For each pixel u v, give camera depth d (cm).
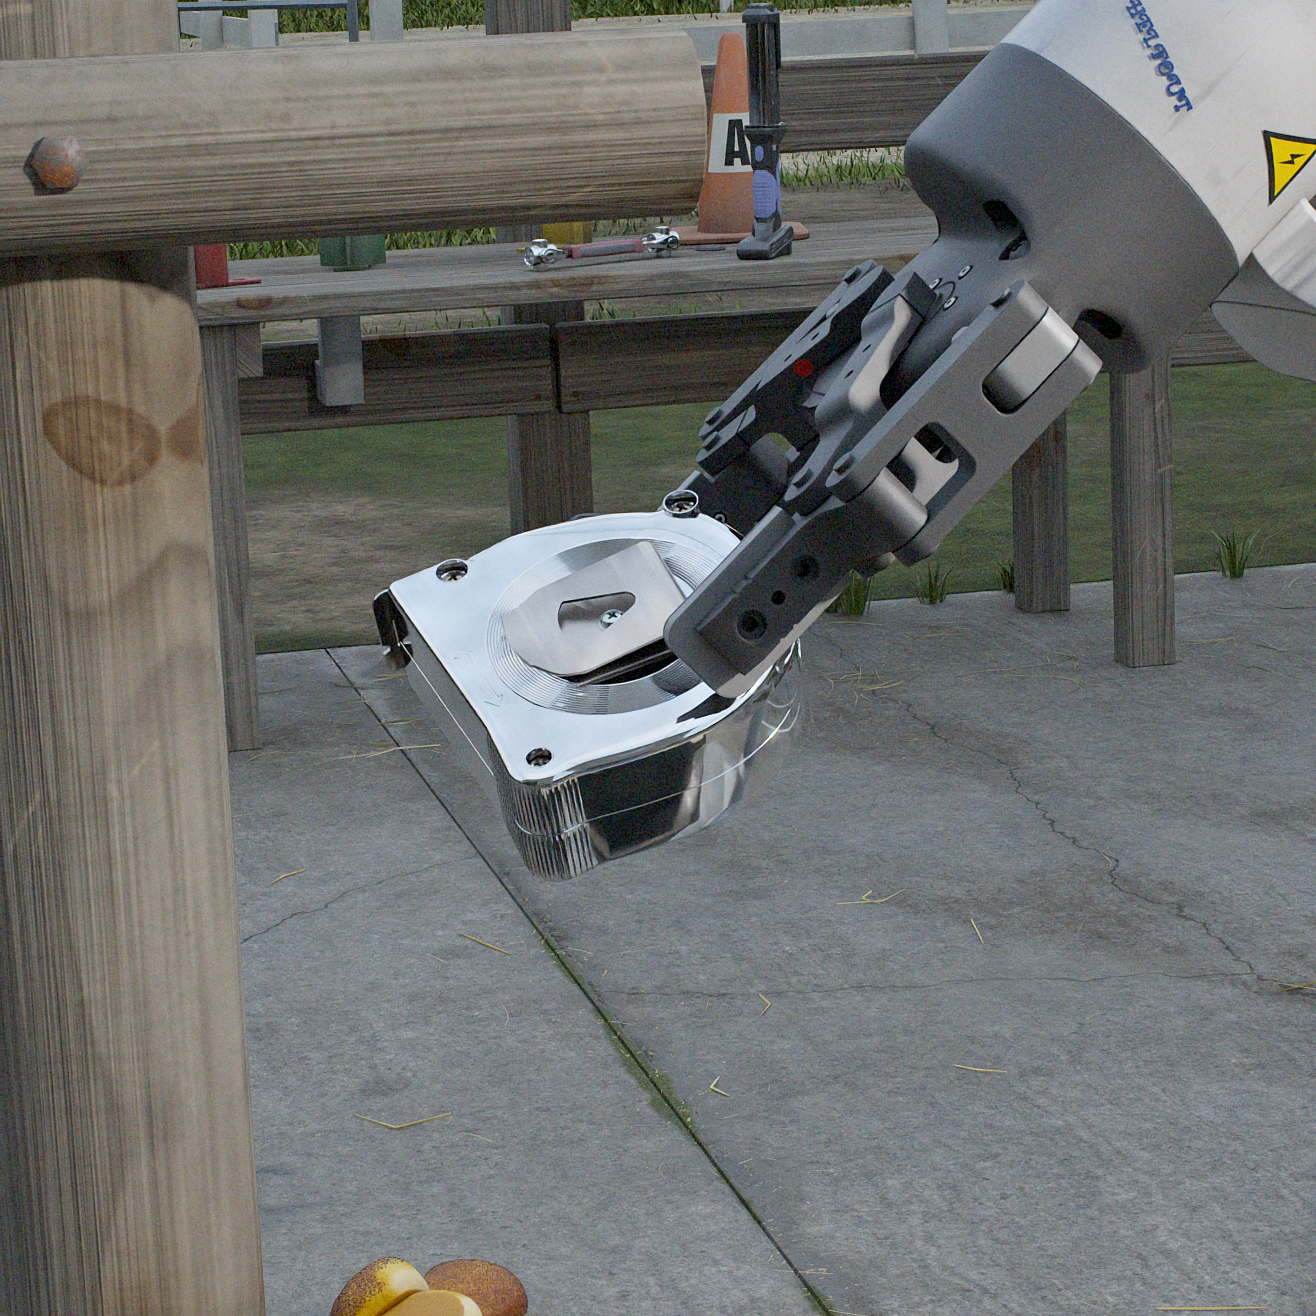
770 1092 341.4
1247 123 77.7
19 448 170.1
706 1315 287.9
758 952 387.3
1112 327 79.1
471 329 548.7
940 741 480.8
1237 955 378.7
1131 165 77.3
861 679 521.4
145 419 171.8
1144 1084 339.0
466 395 549.9
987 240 79.2
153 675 173.9
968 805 446.2
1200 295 79.4
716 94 530.5
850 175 1467.3
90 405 170.1
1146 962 377.6
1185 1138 323.9
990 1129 328.5
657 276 492.2
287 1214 314.5
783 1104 337.8
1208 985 368.8
